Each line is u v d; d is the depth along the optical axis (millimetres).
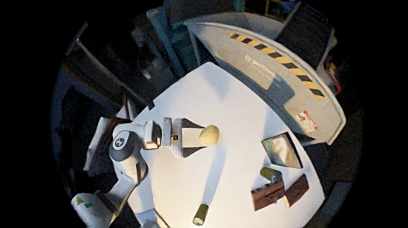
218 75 591
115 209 75
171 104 572
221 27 419
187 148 305
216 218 308
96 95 957
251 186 346
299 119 413
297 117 423
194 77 620
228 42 507
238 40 430
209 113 505
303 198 221
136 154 192
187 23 578
